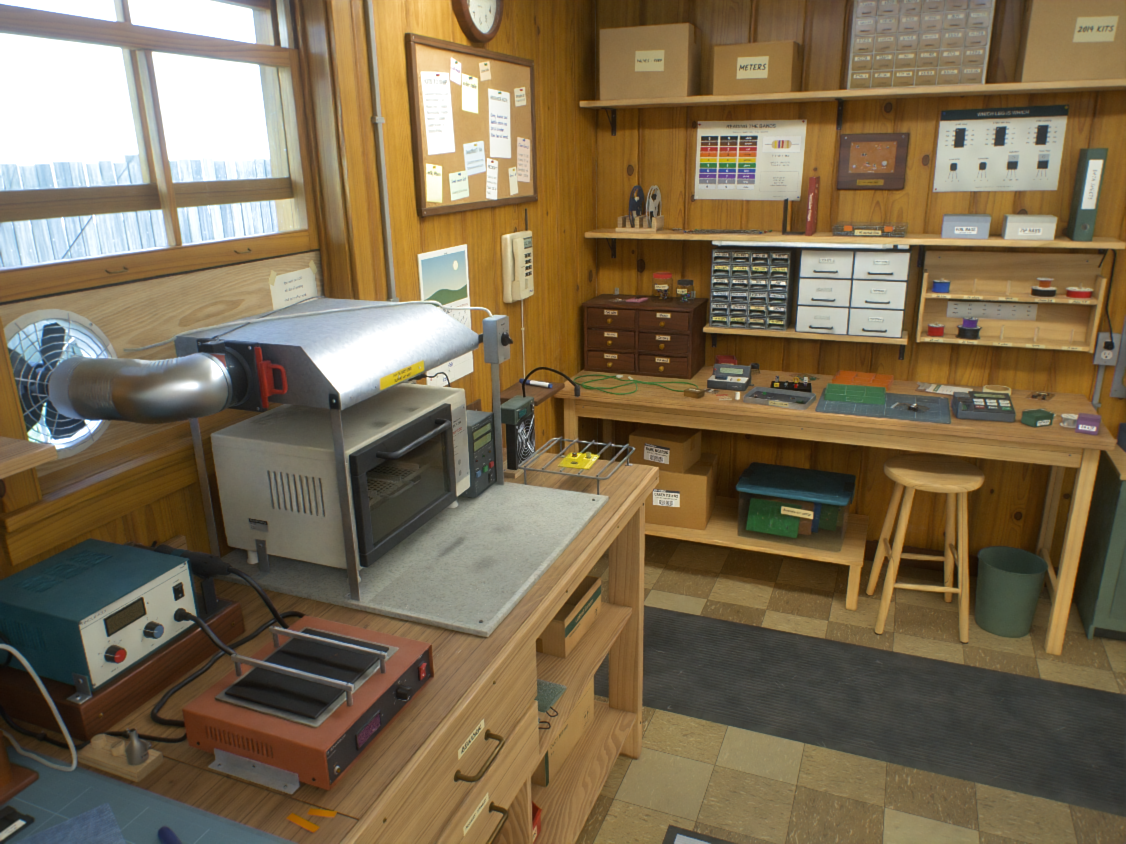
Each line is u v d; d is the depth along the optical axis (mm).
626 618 2225
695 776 2349
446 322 1757
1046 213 2953
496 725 1378
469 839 1324
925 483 2816
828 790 2289
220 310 1760
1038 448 2712
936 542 3445
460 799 1279
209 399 1334
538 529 1785
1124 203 2858
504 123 2673
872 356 3321
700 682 2759
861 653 2901
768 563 3555
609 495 1987
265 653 1252
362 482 1482
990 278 3070
